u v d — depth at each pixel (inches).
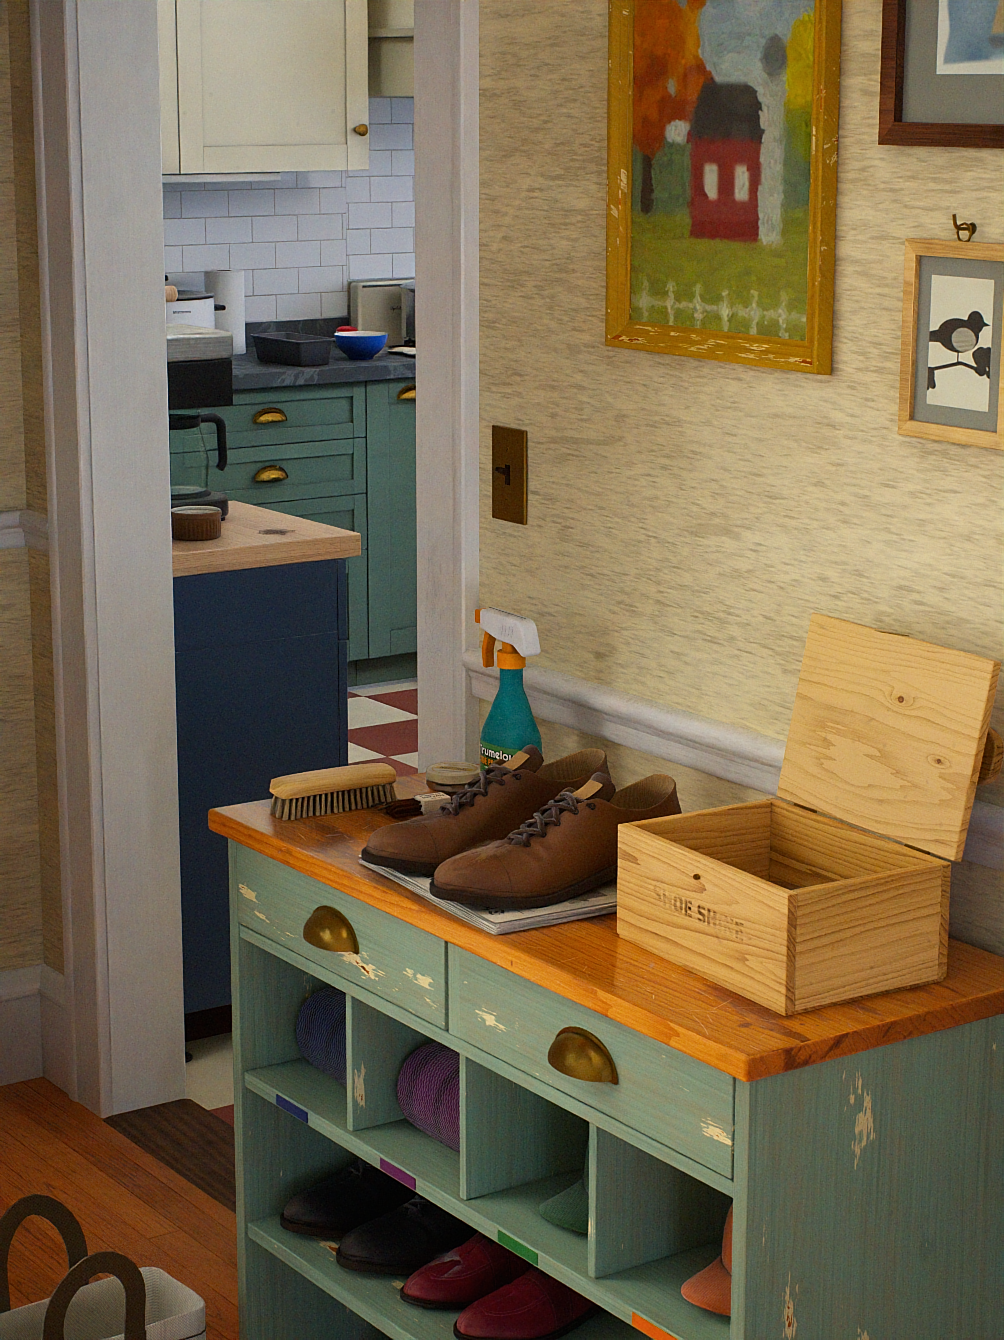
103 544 163.98
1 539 170.25
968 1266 99.47
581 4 116.55
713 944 97.17
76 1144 167.40
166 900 171.14
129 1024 171.23
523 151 121.47
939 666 98.36
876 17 101.45
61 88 158.06
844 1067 93.82
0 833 174.48
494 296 124.81
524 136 121.27
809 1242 94.41
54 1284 147.90
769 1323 94.00
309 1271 120.02
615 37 113.74
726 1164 92.93
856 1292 96.25
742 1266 92.96
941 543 102.05
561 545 122.81
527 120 120.92
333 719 181.81
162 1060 173.14
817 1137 93.68
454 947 106.25
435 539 130.24
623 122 114.37
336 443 282.38
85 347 161.16
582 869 106.22
